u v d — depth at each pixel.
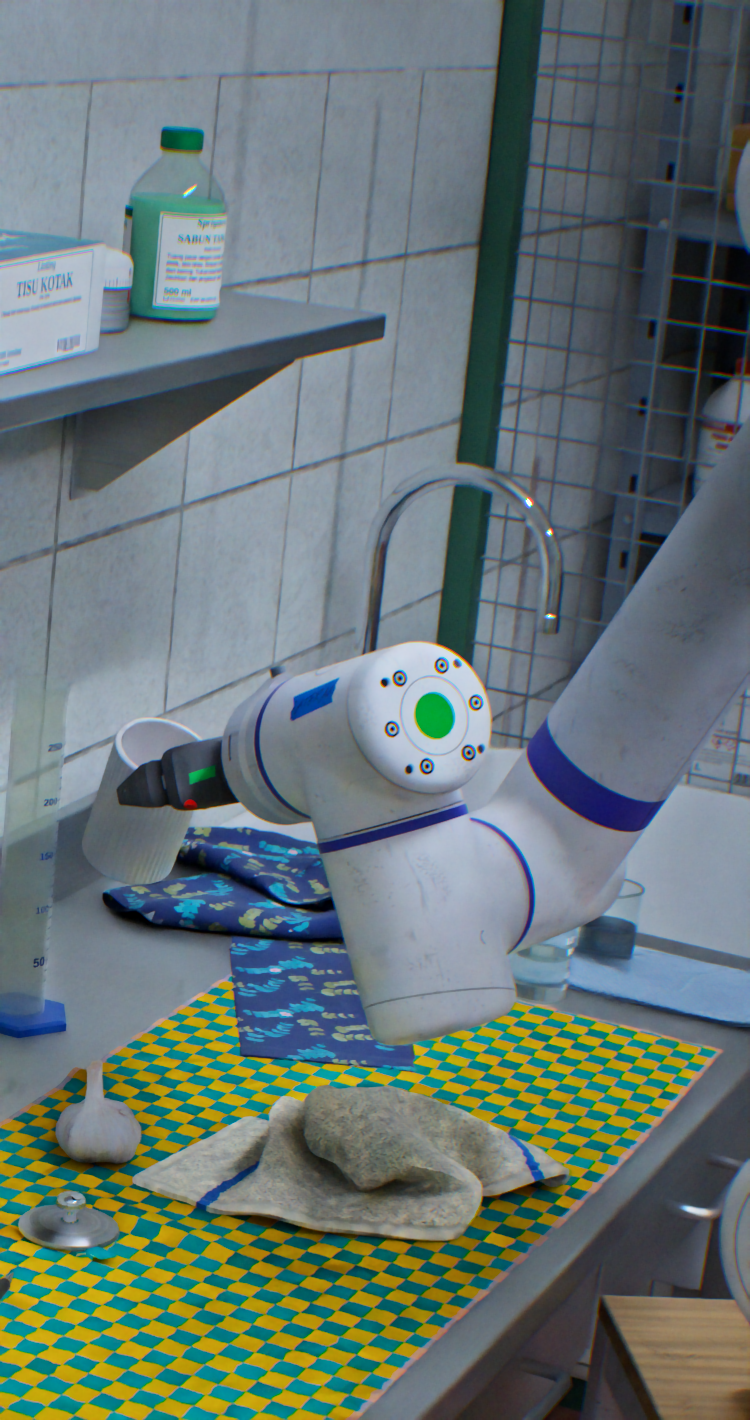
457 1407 1.974
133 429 2.613
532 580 3.812
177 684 2.942
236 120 2.762
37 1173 2.212
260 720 2.067
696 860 3.377
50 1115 2.313
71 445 2.631
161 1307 2.023
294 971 2.637
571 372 3.764
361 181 3.048
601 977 2.678
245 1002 2.560
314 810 2.027
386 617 3.392
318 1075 2.425
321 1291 2.063
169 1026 2.503
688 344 4.187
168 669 2.916
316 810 2.024
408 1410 1.915
